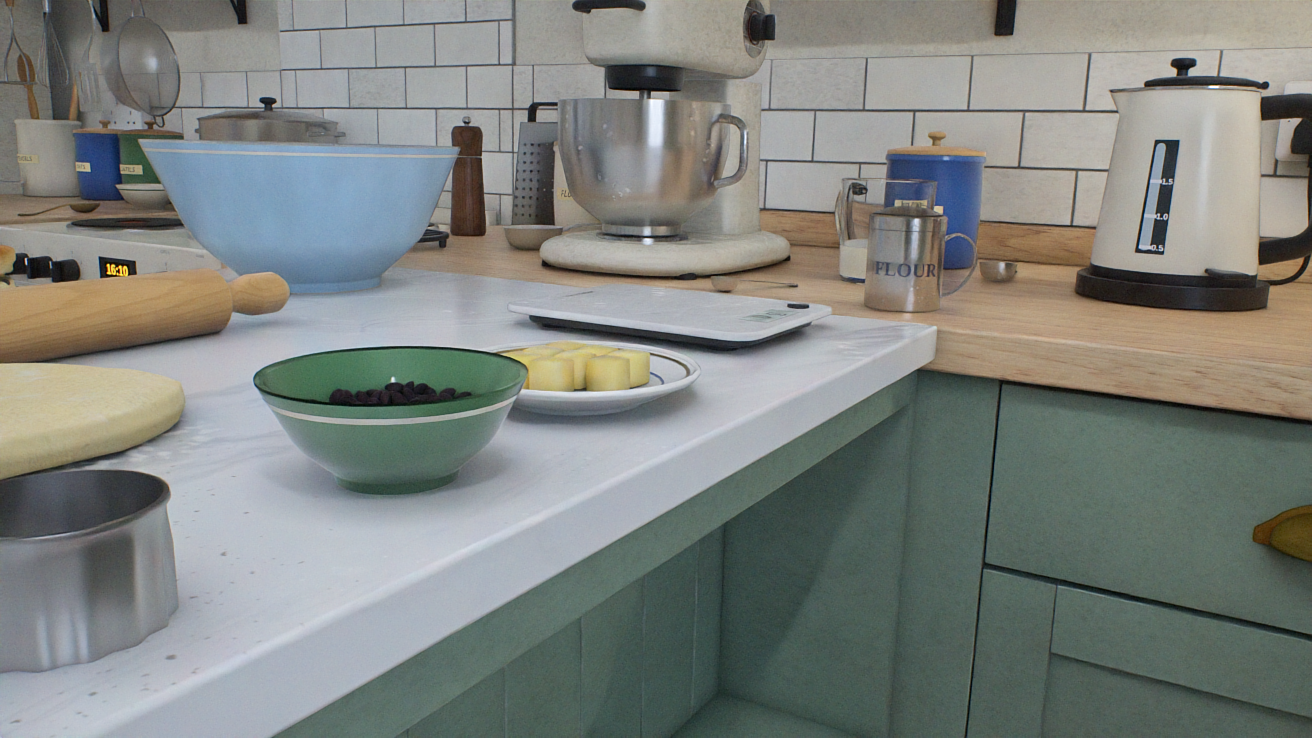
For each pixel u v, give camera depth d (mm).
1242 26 1242
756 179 1338
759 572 997
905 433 897
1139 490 824
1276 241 1010
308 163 858
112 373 520
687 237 1207
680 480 496
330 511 397
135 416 463
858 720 968
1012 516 879
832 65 1498
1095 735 882
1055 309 974
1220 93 974
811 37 1518
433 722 662
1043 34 1356
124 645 287
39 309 624
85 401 461
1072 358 814
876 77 1467
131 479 320
